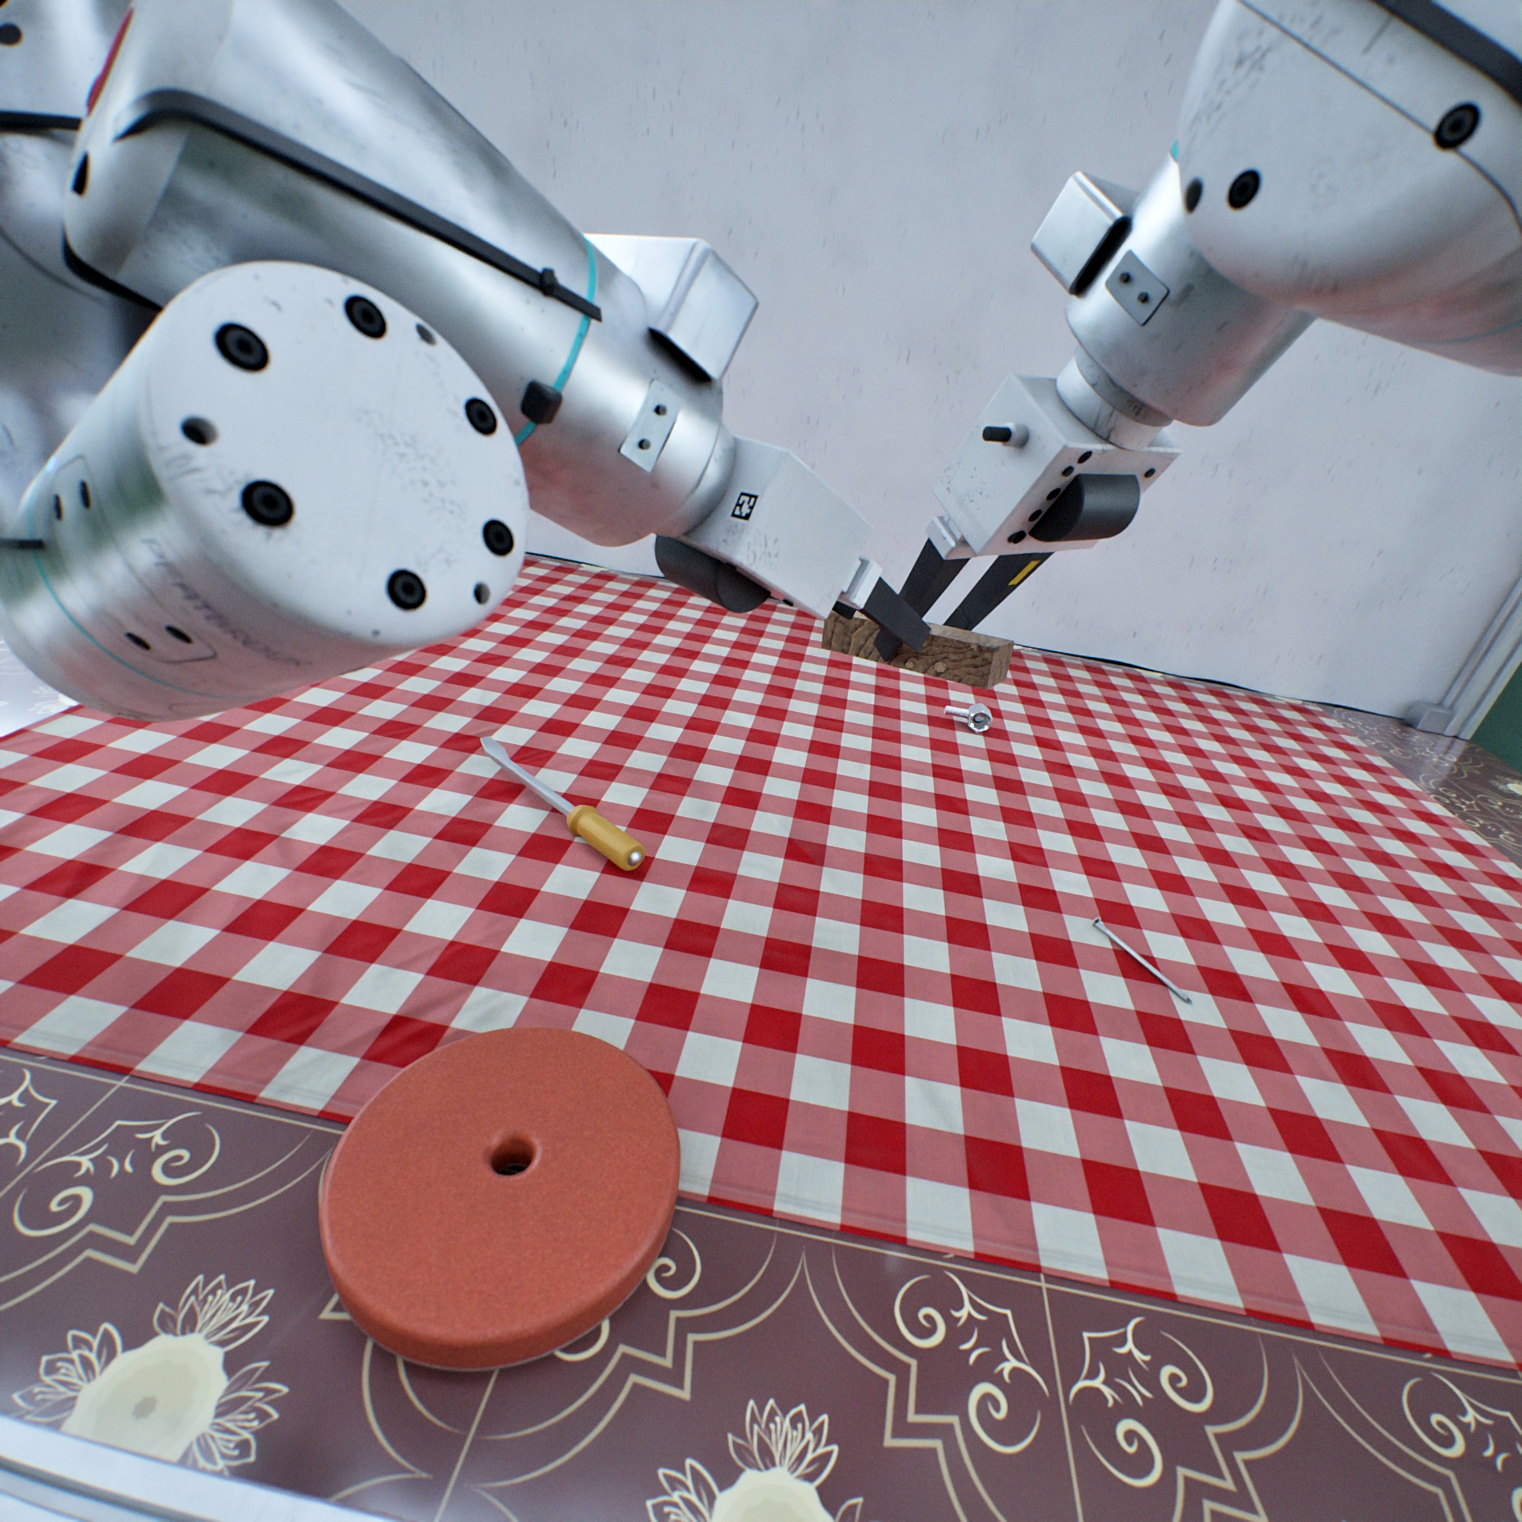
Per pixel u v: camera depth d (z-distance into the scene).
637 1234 0.318
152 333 0.172
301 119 0.191
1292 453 1.049
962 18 0.880
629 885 0.555
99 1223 0.313
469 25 0.937
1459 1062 0.522
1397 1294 0.370
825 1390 0.301
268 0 0.183
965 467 0.424
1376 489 1.053
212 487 0.174
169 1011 0.404
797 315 1.048
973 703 0.968
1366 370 0.998
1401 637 1.152
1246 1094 0.468
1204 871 0.695
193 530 0.177
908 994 0.501
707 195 0.995
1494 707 1.216
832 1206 0.367
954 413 1.081
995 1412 0.303
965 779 0.781
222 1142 0.350
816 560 0.376
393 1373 0.285
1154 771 0.872
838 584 0.395
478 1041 0.388
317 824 0.560
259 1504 0.227
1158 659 1.211
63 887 0.468
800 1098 0.418
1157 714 1.038
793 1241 0.351
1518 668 1.183
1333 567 1.107
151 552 0.192
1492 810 0.928
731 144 0.968
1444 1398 0.332
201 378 0.172
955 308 1.016
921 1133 0.410
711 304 0.287
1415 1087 0.495
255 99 0.184
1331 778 0.936
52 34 0.225
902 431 1.094
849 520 0.379
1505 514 1.053
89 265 0.226
